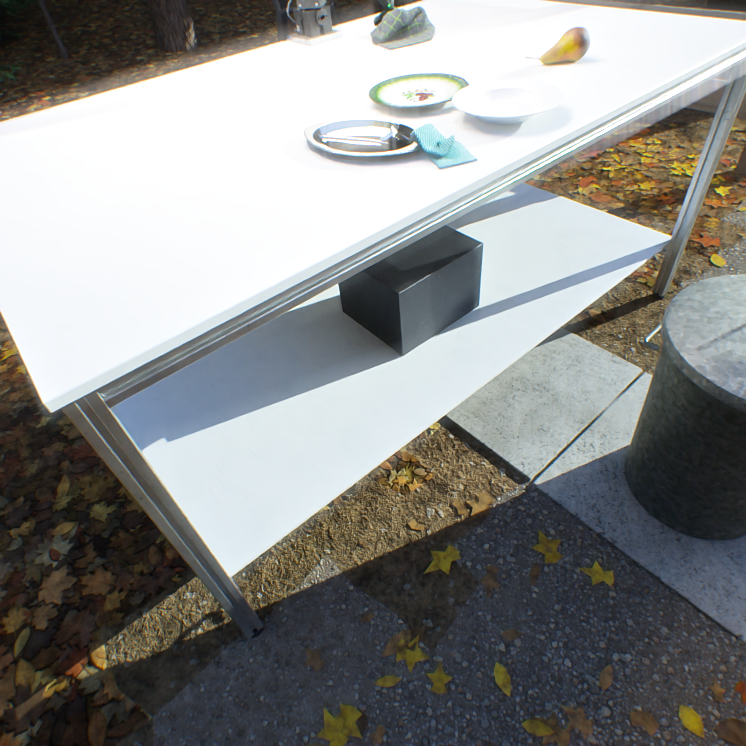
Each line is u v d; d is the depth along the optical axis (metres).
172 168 1.004
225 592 1.031
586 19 1.517
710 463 1.057
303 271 0.712
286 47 1.603
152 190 0.939
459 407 1.619
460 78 1.171
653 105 1.131
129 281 0.728
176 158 1.038
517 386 1.660
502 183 0.932
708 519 1.178
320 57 1.484
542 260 1.763
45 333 0.658
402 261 1.429
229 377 1.490
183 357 0.669
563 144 0.982
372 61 1.407
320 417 1.351
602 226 1.880
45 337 0.652
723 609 1.137
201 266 0.740
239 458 1.279
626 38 1.345
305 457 1.263
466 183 0.849
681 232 1.721
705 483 1.102
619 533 1.282
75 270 0.763
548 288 1.651
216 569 0.955
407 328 1.429
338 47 1.546
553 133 0.959
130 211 0.886
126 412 1.426
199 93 1.340
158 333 0.638
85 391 0.593
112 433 0.657
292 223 0.806
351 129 1.058
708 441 1.027
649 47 1.274
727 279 1.127
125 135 1.162
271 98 1.257
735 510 1.124
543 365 1.715
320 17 1.576
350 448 1.270
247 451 1.292
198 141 1.095
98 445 0.652
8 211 0.929
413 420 1.315
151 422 1.391
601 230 1.862
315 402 1.390
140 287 0.715
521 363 1.731
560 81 1.158
